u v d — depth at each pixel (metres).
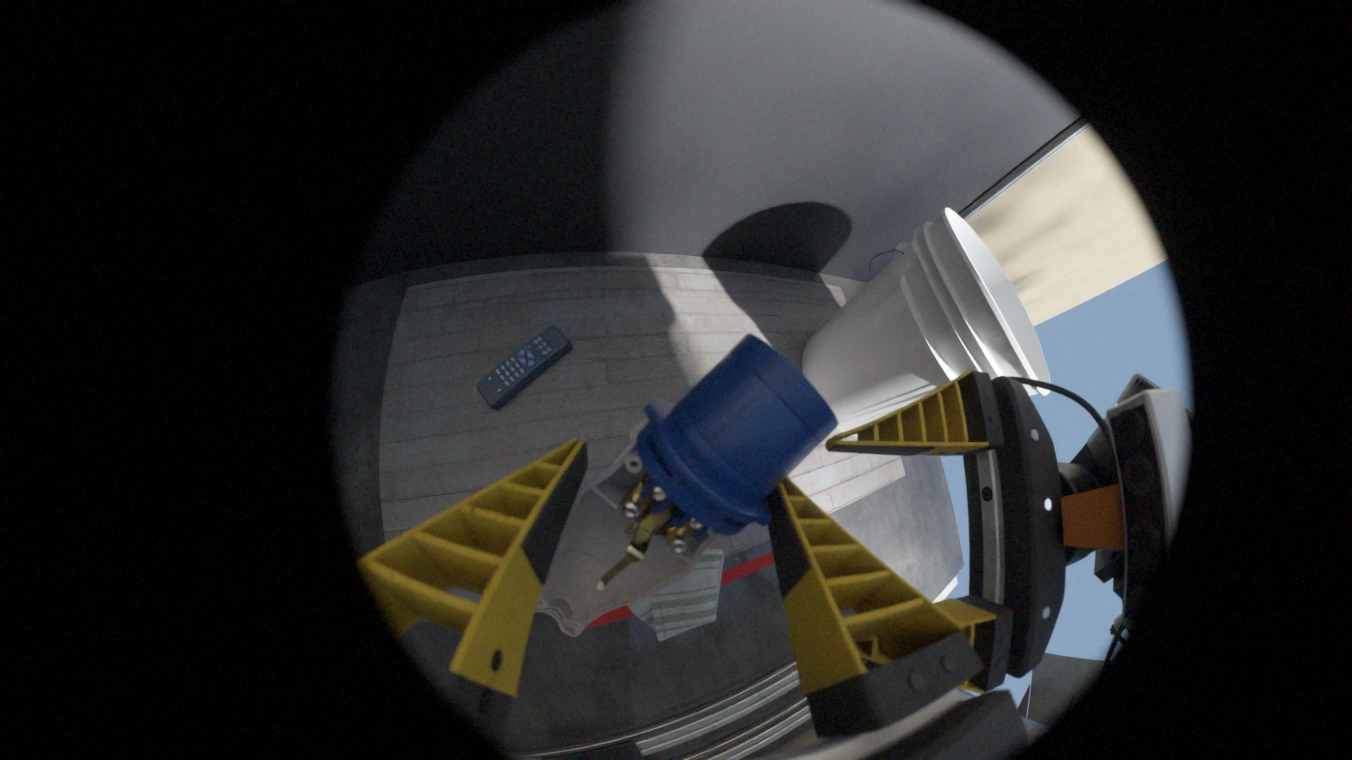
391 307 0.221
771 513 0.095
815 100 0.248
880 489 0.540
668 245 0.461
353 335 0.175
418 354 0.240
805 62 0.195
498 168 0.204
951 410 0.111
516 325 0.325
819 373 0.482
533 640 0.223
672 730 0.228
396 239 0.184
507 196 0.247
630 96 0.197
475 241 0.279
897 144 0.322
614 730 0.215
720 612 0.340
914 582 0.512
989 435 0.100
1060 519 0.082
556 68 0.131
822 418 0.073
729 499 0.071
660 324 0.432
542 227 0.322
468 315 0.290
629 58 0.153
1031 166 0.316
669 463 0.069
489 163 0.191
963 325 0.247
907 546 0.531
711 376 0.078
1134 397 0.050
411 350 0.234
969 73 0.181
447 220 0.221
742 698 0.284
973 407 0.110
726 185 0.367
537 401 0.316
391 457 0.193
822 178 0.385
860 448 0.104
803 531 0.083
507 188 0.236
